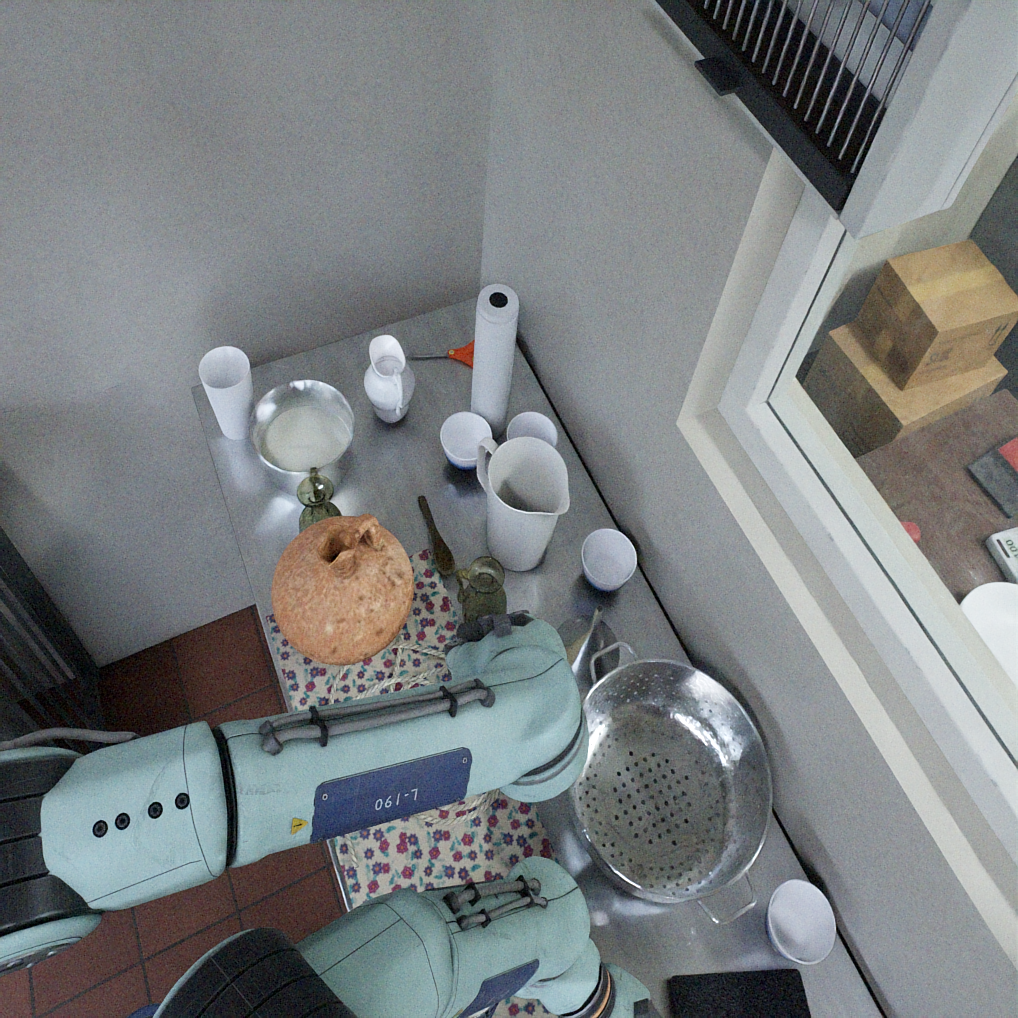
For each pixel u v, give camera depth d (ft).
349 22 3.753
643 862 3.429
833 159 2.065
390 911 1.676
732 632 3.641
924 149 1.822
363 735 1.742
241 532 4.072
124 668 6.411
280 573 3.609
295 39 3.694
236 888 5.720
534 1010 3.164
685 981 3.232
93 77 3.415
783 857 3.538
